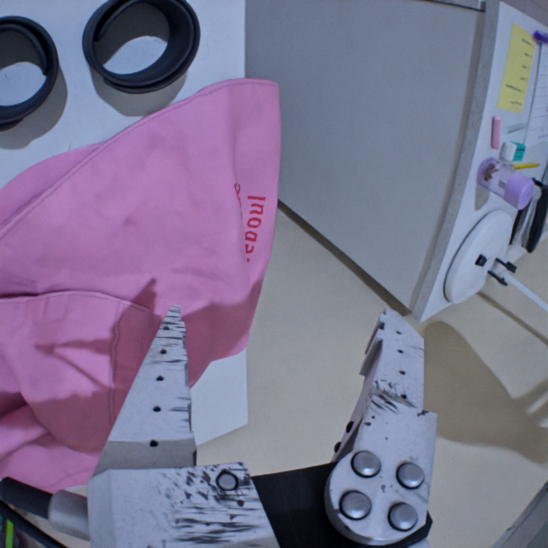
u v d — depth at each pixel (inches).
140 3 5.59
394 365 4.27
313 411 17.28
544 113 15.50
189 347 10.64
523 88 13.38
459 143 14.49
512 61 11.92
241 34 6.96
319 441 16.01
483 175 14.76
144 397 3.42
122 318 9.05
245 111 8.04
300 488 2.75
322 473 2.89
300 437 16.18
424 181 17.02
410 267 19.66
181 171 7.71
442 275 18.22
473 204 16.07
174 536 2.12
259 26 24.01
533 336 20.60
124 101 6.63
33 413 8.72
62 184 6.40
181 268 9.25
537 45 12.28
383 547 2.32
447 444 15.49
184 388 3.62
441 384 18.27
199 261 9.15
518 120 14.53
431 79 14.43
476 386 18.01
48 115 5.95
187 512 2.30
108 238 7.59
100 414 9.31
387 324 5.00
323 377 18.83
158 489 2.41
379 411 3.16
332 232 25.00
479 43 11.57
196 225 8.49
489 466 14.24
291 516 2.53
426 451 2.83
